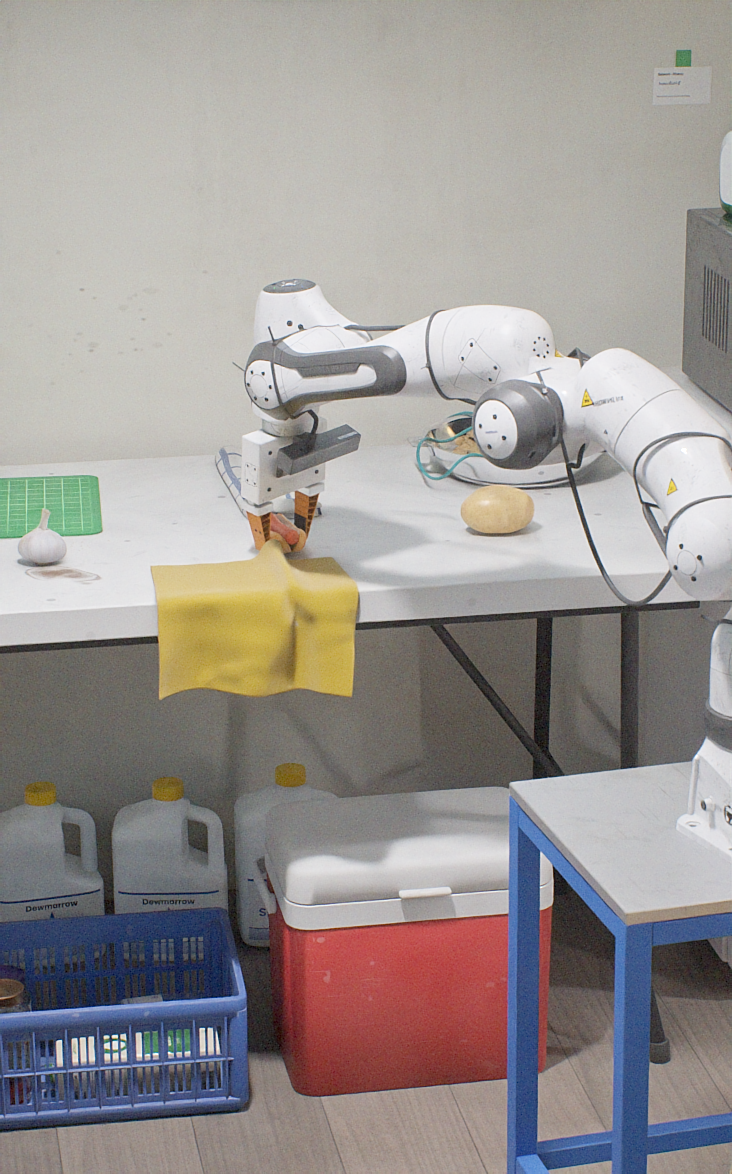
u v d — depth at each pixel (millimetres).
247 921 4207
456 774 4435
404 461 4101
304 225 4119
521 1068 3312
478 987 3757
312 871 3664
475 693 4398
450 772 4432
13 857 4091
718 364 3957
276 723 4353
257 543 3649
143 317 4117
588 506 3865
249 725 4346
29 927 3913
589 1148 3374
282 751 4369
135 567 3609
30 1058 3664
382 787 4419
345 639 3510
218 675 3507
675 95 4159
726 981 4098
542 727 4263
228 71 4030
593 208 4191
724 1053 3882
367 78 4070
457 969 3742
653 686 4351
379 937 3706
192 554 3662
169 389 4158
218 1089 3719
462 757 4428
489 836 3762
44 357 4109
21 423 4133
